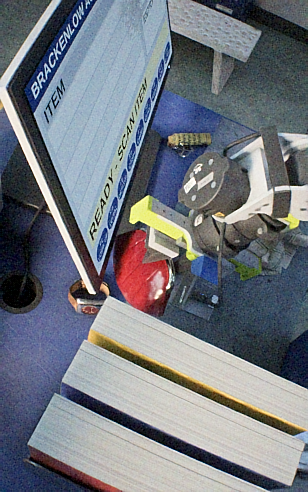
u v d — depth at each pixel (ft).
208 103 8.049
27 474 2.034
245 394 1.424
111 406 1.346
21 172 2.715
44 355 2.309
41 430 1.277
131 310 1.491
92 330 1.446
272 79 8.673
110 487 1.288
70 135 1.682
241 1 7.944
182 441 1.349
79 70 1.675
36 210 2.654
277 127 8.076
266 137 1.619
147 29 2.398
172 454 1.306
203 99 8.074
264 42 9.197
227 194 1.612
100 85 1.889
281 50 9.174
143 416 1.344
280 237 2.744
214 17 7.692
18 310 2.387
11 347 2.297
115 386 1.372
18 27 8.215
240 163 1.740
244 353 2.486
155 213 1.859
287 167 1.666
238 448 1.343
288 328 2.596
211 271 1.916
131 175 2.472
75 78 1.653
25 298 3.124
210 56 8.667
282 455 1.352
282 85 8.643
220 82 7.983
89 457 1.265
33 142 1.439
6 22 8.235
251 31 7.674
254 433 1.371
